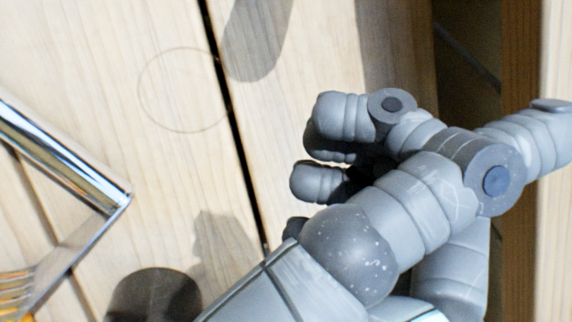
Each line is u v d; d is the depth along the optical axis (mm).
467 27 410
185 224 384
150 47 326
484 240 138
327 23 333
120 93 336
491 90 392
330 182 193
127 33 321
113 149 352
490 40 374
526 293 306
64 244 370
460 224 125
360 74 350
